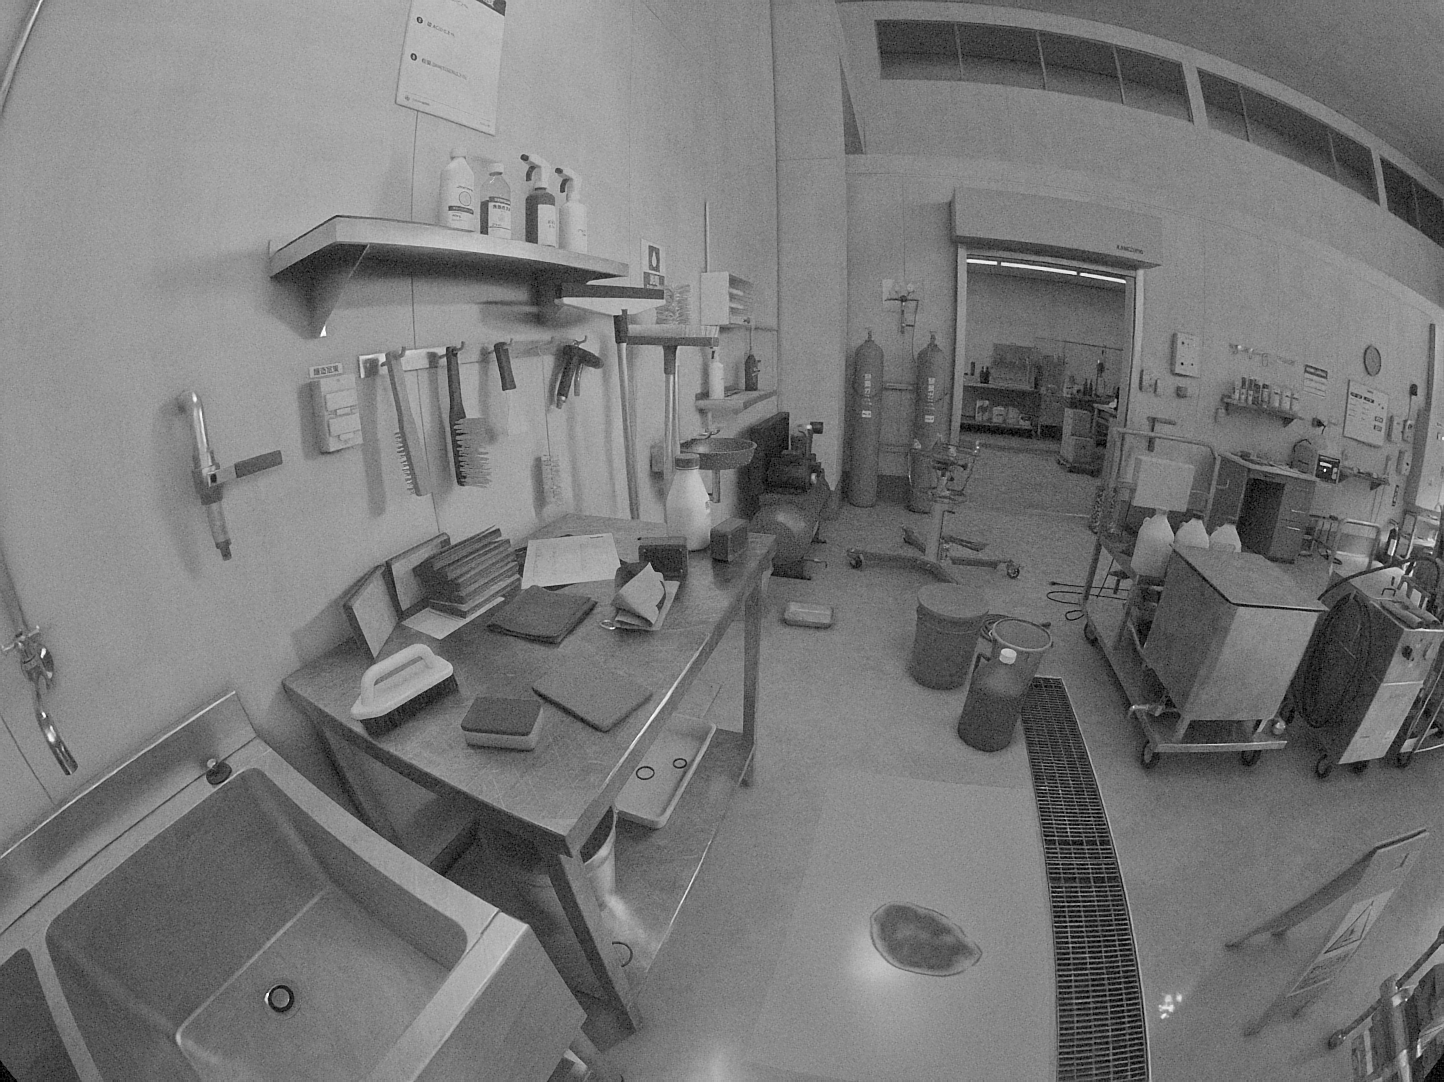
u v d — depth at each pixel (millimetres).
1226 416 3176
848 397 4381
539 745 606
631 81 1411
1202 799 1159
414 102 708
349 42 514
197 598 520
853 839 1343
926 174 3510
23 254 161
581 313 1433
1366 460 2502
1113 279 5979
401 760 558
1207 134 4481
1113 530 3598
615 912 946
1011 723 1590
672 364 1505
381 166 702
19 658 220
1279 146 4676
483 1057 309
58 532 295
